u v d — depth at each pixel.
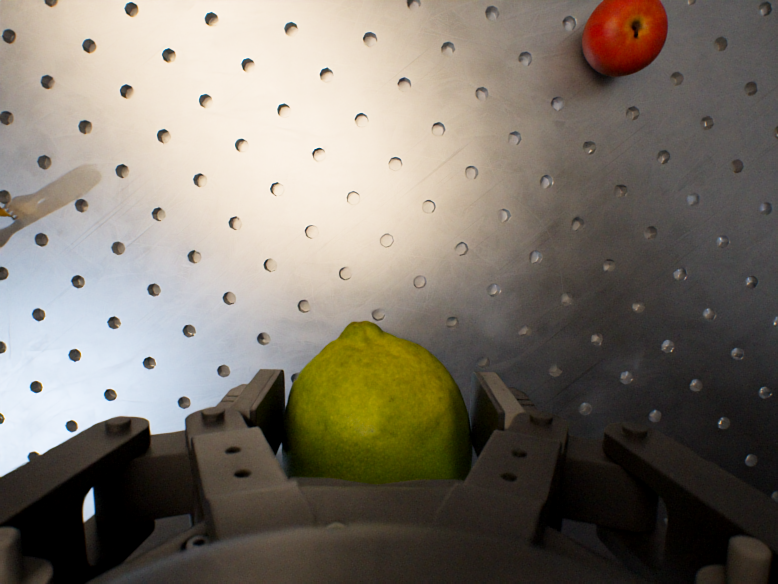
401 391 0.140
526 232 0.496
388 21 0.471
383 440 0.134
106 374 0.504
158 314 0.498
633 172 0.492
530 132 0.485
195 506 0.095
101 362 0.503
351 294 0.500
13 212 0.484
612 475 0.108
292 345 0.505
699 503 0.085
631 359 0.513
